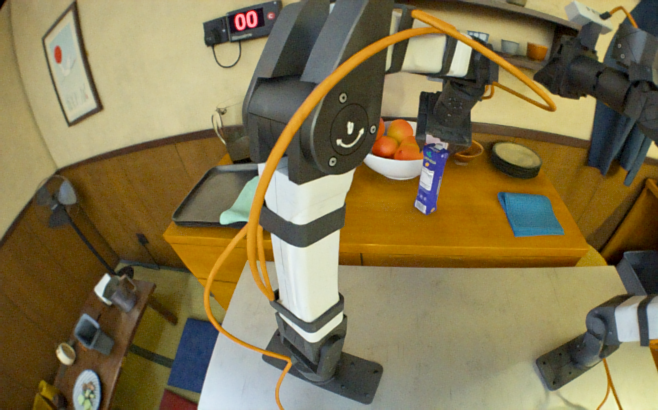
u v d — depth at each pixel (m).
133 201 1.044
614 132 0.715
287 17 0.145
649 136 0.207
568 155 0.858
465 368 0.401
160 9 0.444
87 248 1.127
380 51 0.146
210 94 0.707
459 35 0.159
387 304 0.486
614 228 1.124
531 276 0.531
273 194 0.193
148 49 0.533
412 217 0.620
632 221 1.031
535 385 0.371
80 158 0.792
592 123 0.751
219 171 0.733
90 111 0.611
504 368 0.397
